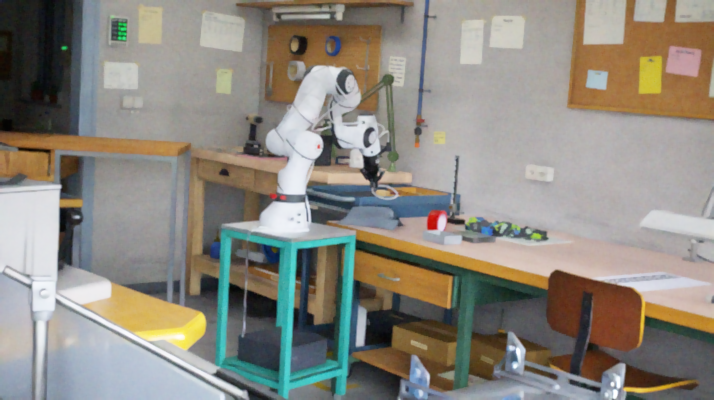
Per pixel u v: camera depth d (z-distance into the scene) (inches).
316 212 187.99
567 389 83.87
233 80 249.51
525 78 184.79
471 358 169.06
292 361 156.51
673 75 159.74
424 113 206.44
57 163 189.00
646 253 158.35
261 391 59.78
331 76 161.08
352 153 225.36
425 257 151.93
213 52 245.08
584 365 132.93
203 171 238.48
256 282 222.41
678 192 160.10
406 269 156.52
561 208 178.90
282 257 169.72
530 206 184.59
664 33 160.84
